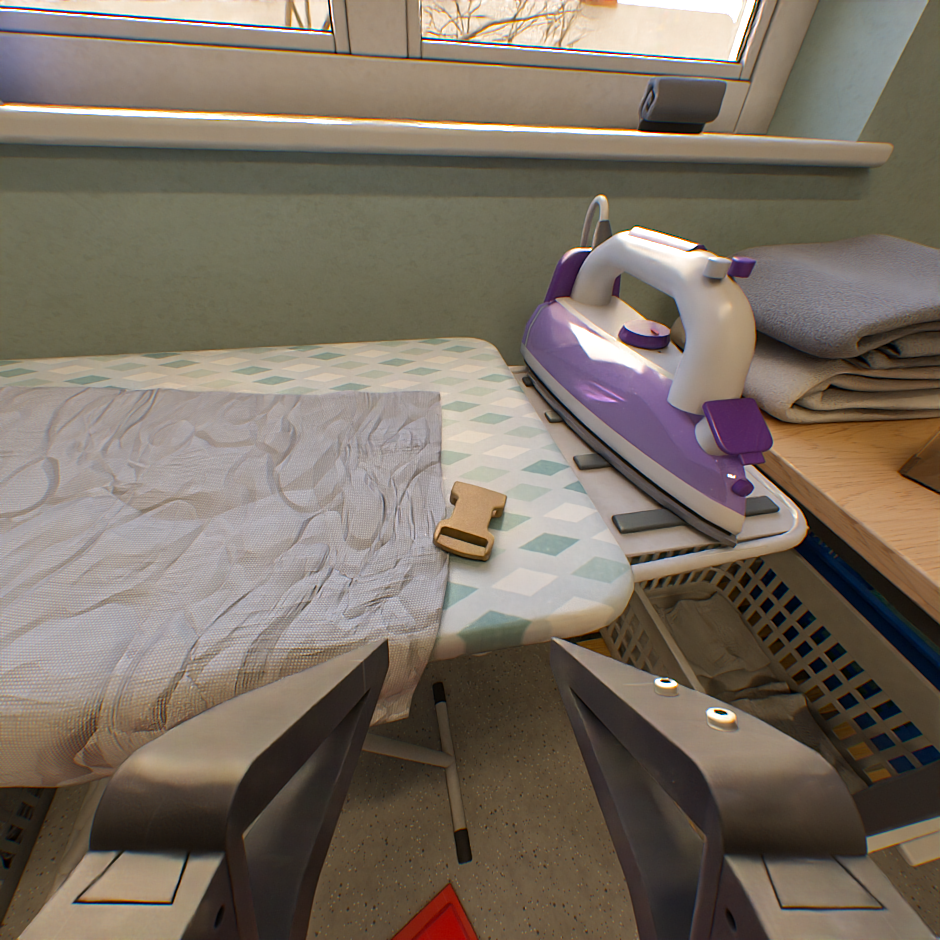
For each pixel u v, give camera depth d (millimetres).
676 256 285
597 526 264
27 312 489
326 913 753
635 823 87
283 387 379
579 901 776
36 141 386
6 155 404
